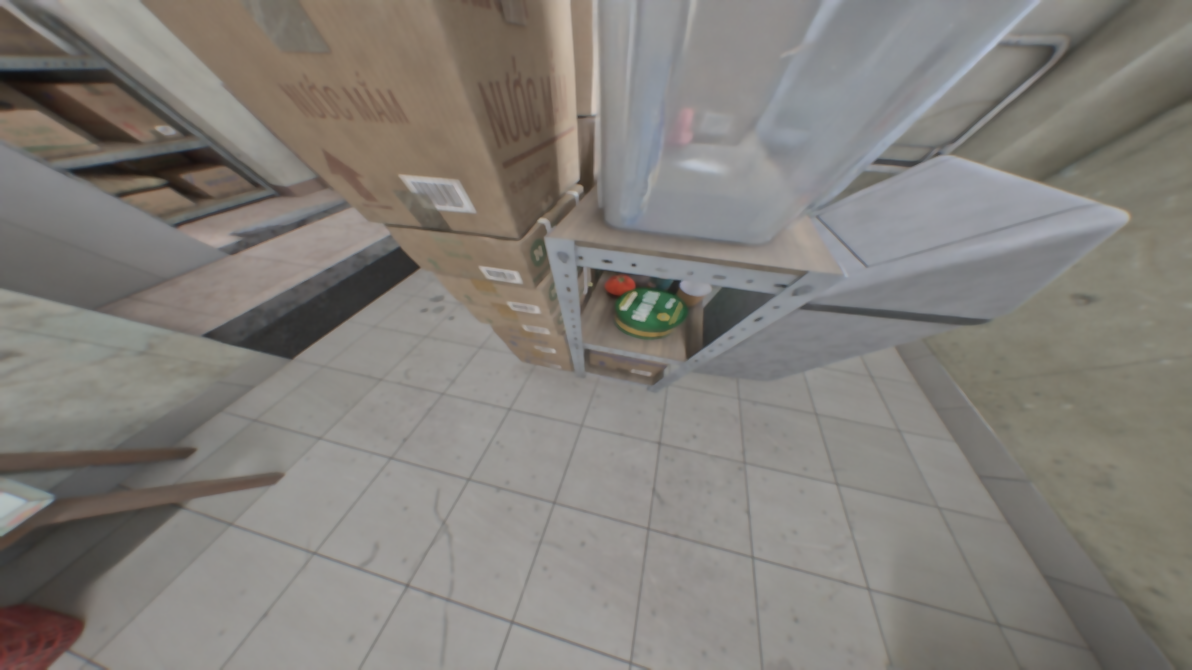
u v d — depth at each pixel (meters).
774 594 0.584
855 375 1.006
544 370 0.988
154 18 1.346
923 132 0.933
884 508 0.703
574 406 0.889
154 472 0.722
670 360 0.582
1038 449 0.680
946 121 0.894
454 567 0.603
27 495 0.385
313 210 1.537
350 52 0.164
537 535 0.647
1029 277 0.336
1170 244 0.595
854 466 0.776
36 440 0.580
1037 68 0.753
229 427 0.813
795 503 0.707
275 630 0.531
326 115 0.206
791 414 0.887
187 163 1.863
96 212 0.867
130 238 0.938
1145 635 0.495
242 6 0.153
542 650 0.521
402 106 0.189
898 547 0.647
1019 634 0.551
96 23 1.225
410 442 0.794
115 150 1.432
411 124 0.200
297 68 0.178
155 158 1.744
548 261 0.412
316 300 1.001
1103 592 0.544
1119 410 0.592
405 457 0.764
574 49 0.324
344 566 0.600
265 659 0.506
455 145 0.210
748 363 0.798
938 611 0.572
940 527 0.677
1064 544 0.602
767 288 0.285
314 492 0.698
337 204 1.577
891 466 0.778
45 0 1.152
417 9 0.141
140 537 0.627
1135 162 0.676
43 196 0.786
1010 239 0.300
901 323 0.477
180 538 0.627
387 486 0.712
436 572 0.596
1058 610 0.577
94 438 0.647
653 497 0.709
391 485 0.714
